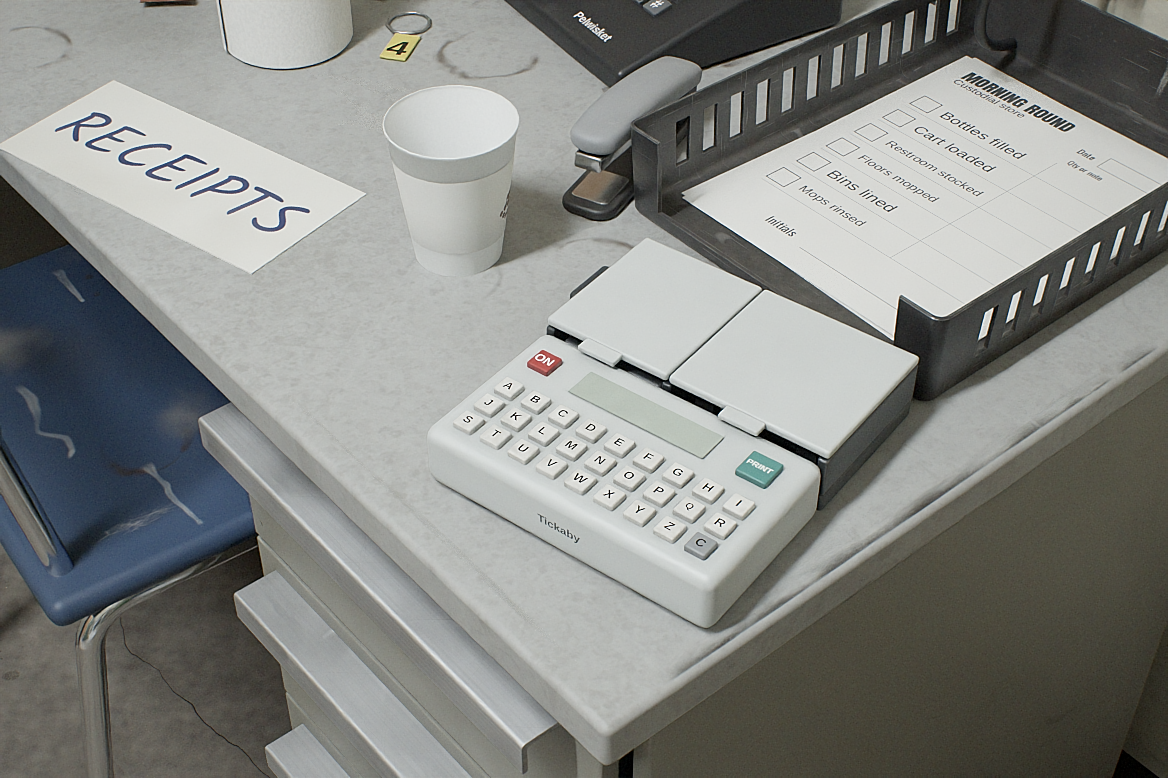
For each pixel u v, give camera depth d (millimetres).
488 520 873
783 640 842
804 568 848
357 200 1088
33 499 1175
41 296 1474
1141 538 1187
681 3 1204
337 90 1190
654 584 813
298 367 964
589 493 831
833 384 883
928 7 1183
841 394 877
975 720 1155
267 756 1254
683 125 1142
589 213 1068
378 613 928
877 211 1072
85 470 1309
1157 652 1463
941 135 1138
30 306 1463
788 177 1100
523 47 1236
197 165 1117
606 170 1101
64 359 1410
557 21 1226
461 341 982
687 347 906
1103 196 1085
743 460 849
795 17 1229
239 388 960
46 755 1671
